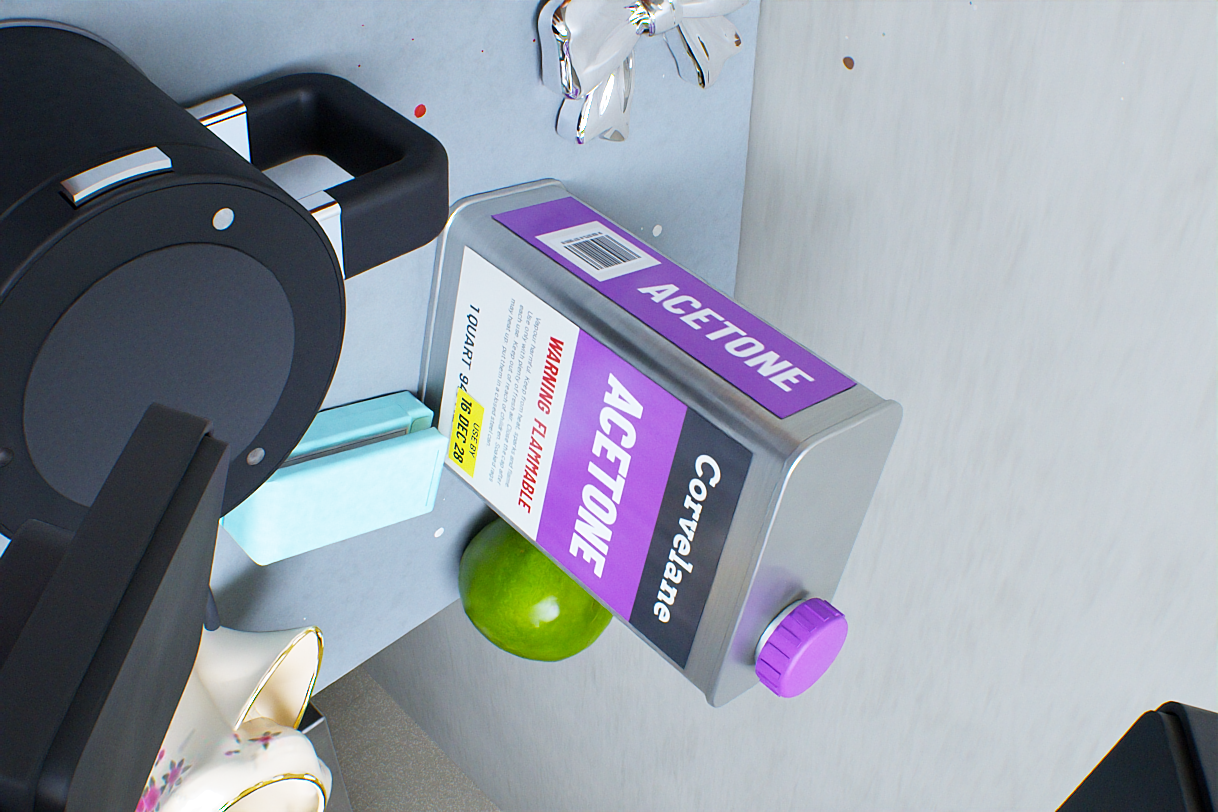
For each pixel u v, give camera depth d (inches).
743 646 17.65
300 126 15.57
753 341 17.52
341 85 15.33
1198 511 20.03
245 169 11.69
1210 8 15.88
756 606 17.20
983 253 21.00
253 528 18.22
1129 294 19.15
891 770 30.56
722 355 17.07
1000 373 21.99
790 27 21.76
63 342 10.87
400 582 23.39
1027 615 24.35
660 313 17.65
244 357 12.47
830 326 24.75
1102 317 19.75
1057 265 19.95
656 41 20.38
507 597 22.40
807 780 33.88
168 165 10.88
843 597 28.68
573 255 18.51
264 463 13.50
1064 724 24.98
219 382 12.41
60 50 12.63
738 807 37.77
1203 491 19.77
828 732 31.91
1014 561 23.93
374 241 13.97
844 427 16.19
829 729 31.80
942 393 23.31
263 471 13.55
